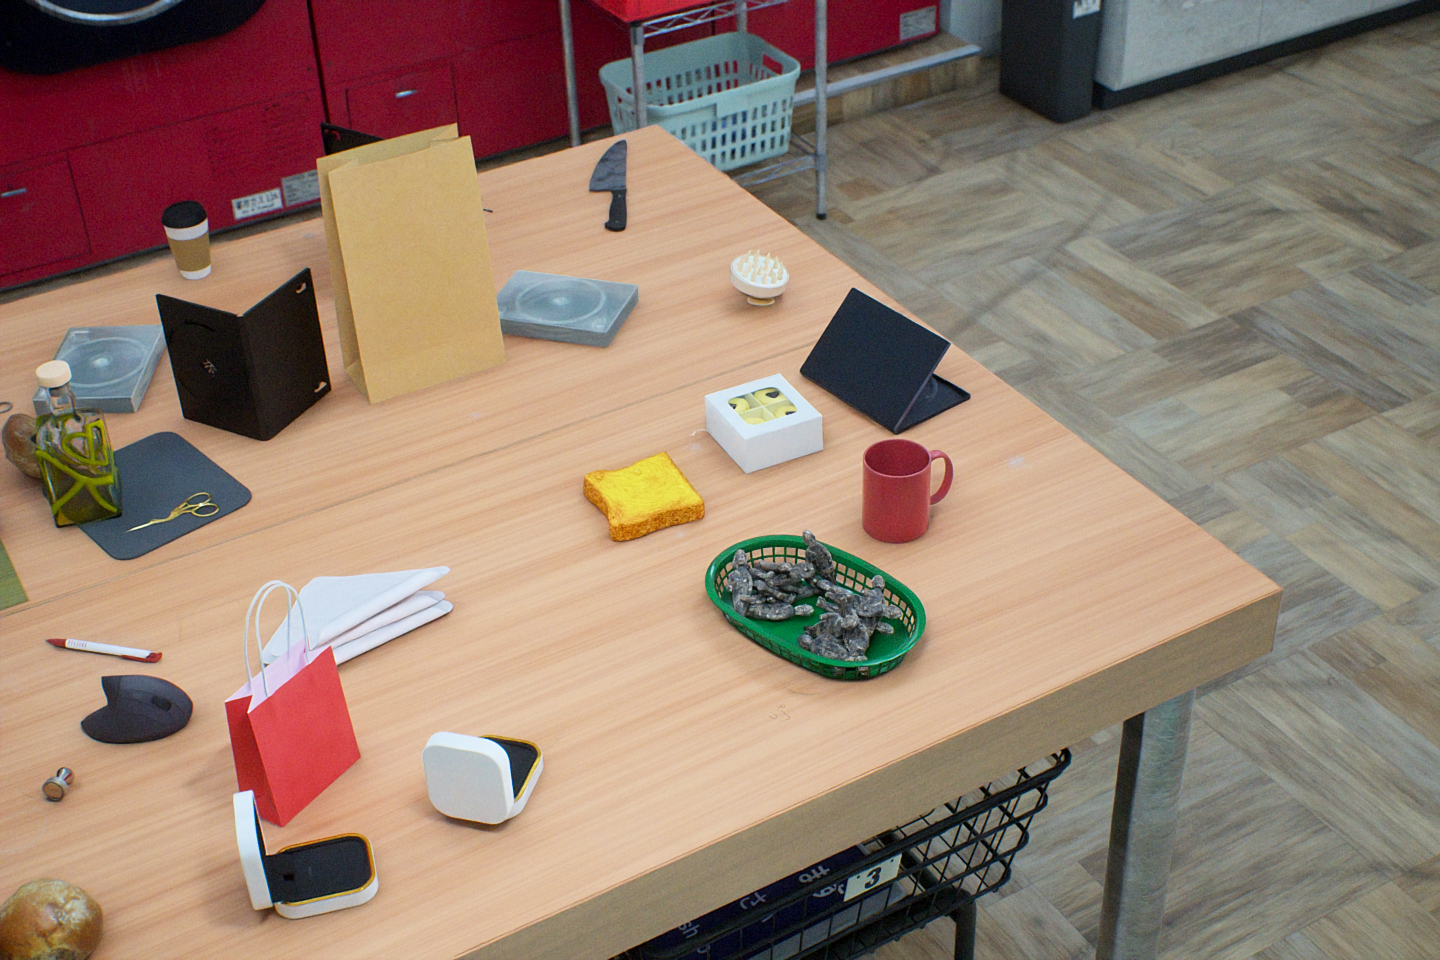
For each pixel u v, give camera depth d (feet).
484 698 6.840
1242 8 16.520
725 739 6.619
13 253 13.848
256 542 7.656
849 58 16.859
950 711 6.692
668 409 8.337
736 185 10.073
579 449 8.110
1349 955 8.973
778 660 6.948
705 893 6.329
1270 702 10.410
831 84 16.487
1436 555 11.401
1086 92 16.375
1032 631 7.027
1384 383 12.944
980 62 17.577
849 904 7.603
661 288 9.209
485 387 8.540
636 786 6.448
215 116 14.108
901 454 7.551
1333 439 12.426
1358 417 12.622
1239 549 11.520
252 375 8.057
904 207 15.297
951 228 14.978
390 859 6.217
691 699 6.794
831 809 6.448
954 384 8.414
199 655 7.095
